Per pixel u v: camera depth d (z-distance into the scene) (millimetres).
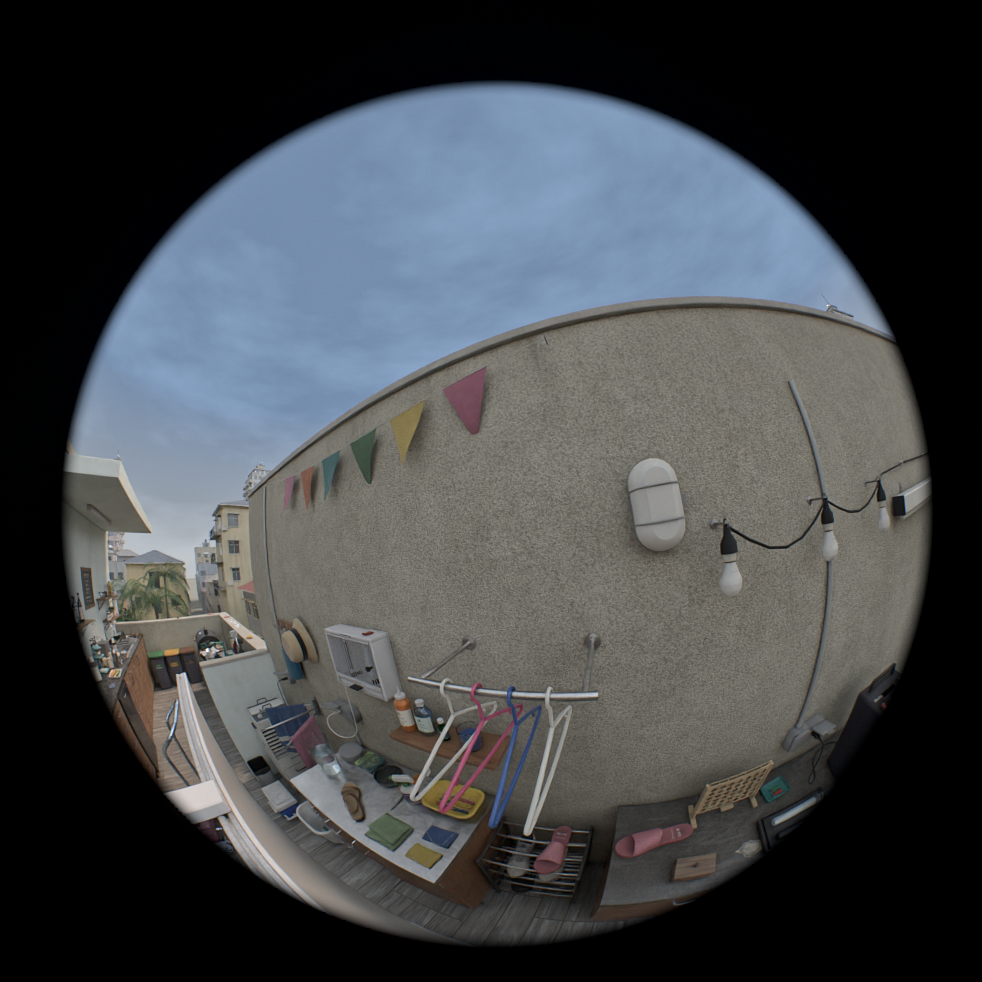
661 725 505
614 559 613
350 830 366
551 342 697
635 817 396
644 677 551
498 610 723
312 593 1110
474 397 757
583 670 619
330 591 1038
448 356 816
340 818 415
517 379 734
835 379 269
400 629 861
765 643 409
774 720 323
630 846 262
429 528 824
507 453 735
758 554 452
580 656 626
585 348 656
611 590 610
